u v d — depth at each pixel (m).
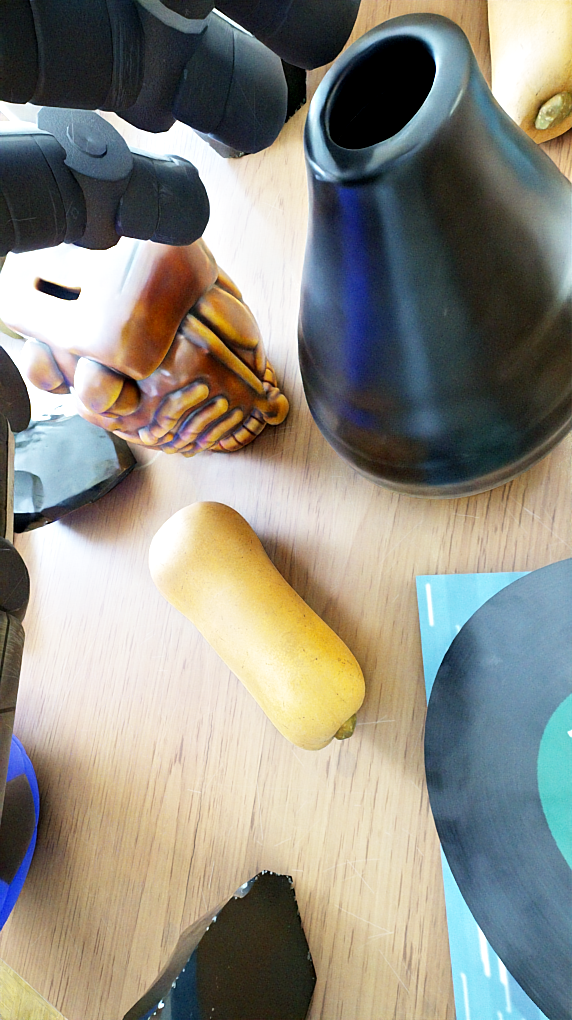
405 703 0.208
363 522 0.230
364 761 0.211
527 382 0.124
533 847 0.172
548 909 0.167
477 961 0.175
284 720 0.185
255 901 0.199
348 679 0.186
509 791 0.177
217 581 0.202
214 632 0.202
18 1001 1.197
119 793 0.268
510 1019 0.169
